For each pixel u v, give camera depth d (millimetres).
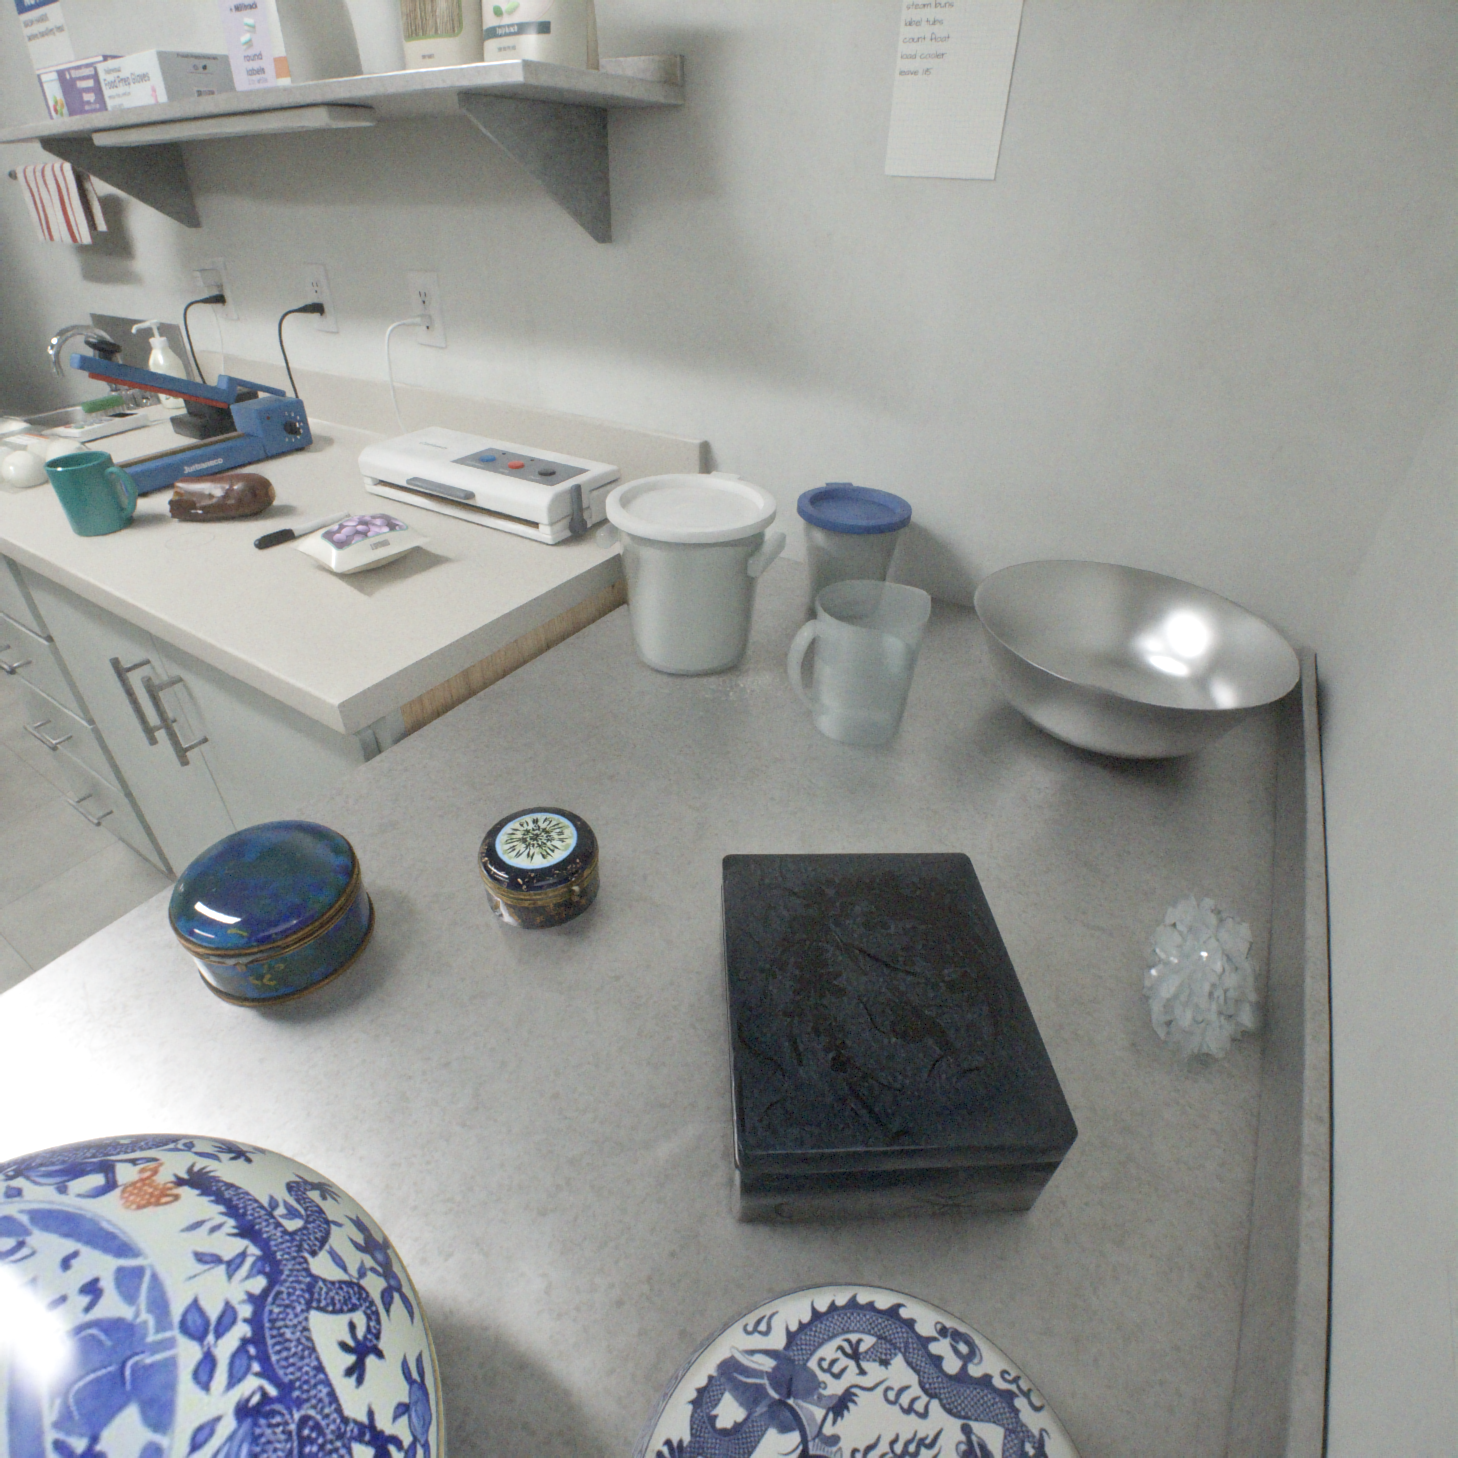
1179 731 659
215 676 908
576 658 877
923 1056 400
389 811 663
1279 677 700
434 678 809
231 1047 479
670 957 548
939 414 916
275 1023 494
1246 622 773
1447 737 434
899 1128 370
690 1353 331
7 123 1641
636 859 625
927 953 454
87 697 1267
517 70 696
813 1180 380
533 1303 373
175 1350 218
